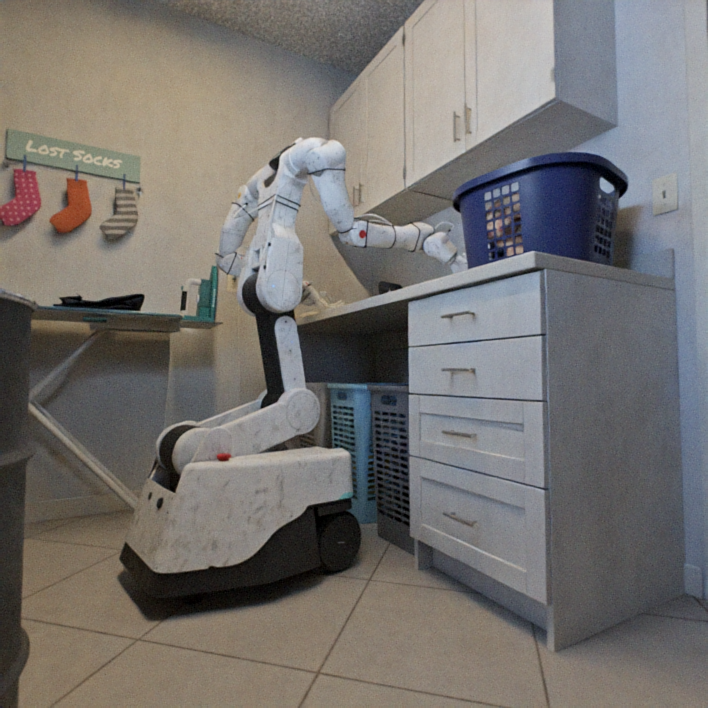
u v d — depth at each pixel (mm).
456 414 1295
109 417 2113
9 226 1960
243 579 1223
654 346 1284
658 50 1414
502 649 1039
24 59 2012
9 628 624
